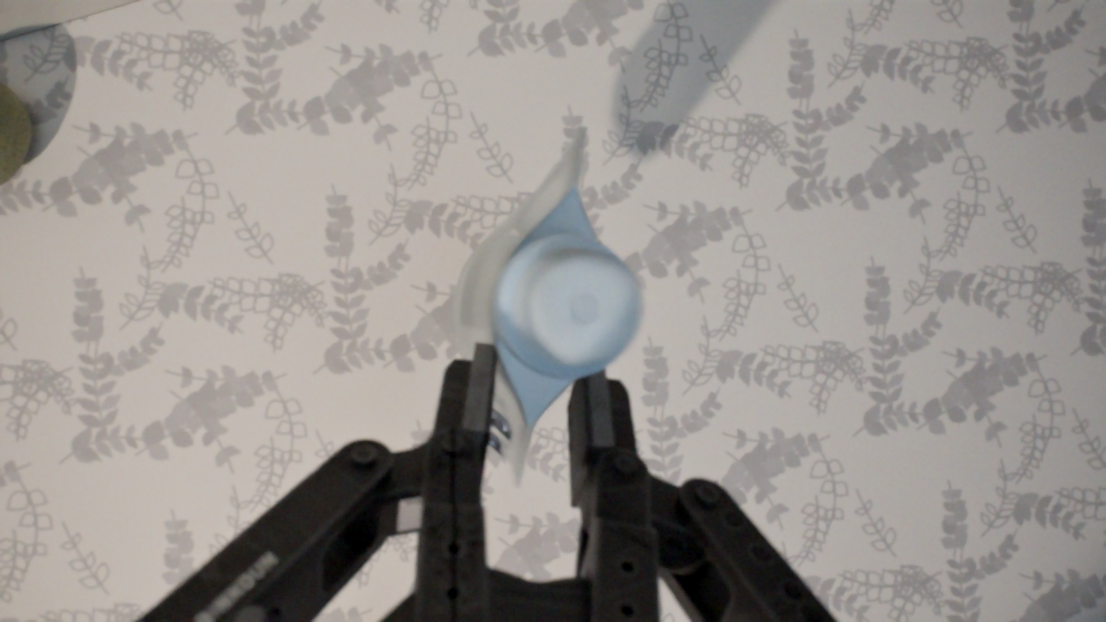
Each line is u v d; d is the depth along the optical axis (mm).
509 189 542
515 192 542
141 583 524
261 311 529
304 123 530
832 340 561
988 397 571
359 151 533
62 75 518
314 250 531
